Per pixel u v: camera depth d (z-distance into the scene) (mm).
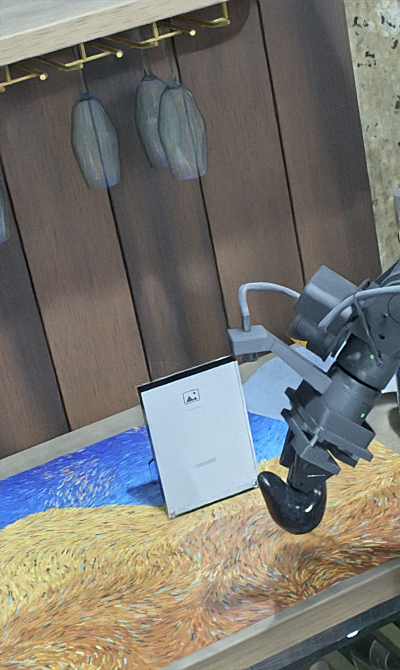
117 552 1639
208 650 1433
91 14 1472
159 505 1720
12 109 1780
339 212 2053
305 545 1574
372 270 2112
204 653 1430
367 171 2053
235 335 1281
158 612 1511
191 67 1875
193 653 1433
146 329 1967
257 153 1961
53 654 1475
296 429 1301
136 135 1868
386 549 1536
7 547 1699
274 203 1999
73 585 1593
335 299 1274
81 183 1855
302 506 1311
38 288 1874
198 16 1856
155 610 1515
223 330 2025
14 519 1759
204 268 1979
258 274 2024
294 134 1978
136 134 1868
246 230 1992
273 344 1279
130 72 1836
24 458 1910
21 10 1571
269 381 1937
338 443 1276
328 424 1279
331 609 1481
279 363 1952
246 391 1933
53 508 1765
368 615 1556
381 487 1658
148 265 1937
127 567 1605
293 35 1928
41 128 1806
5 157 1796
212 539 1625
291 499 1309
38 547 1685
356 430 1288
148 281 1945
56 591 1588
